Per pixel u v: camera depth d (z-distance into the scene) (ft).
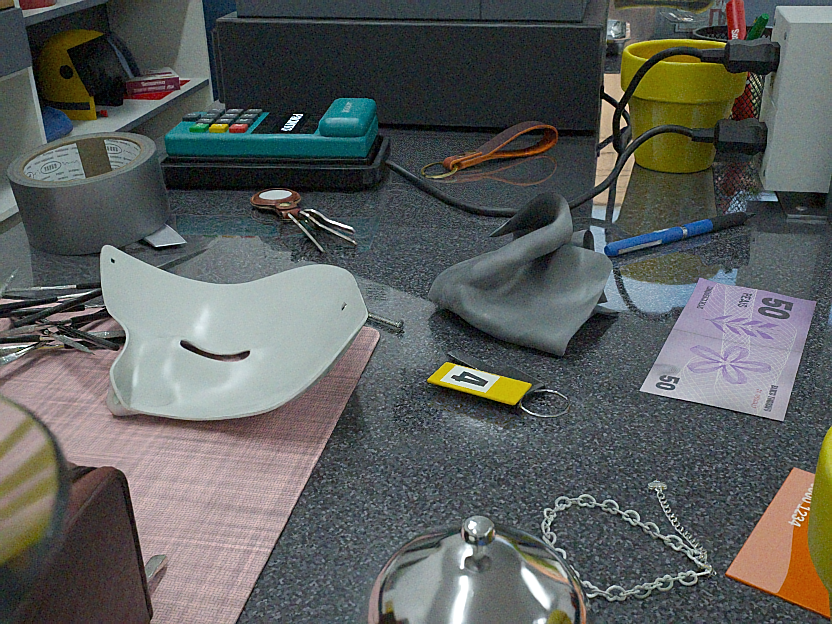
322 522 1.320
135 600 1.091
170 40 10.725
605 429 1.516
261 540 1.279
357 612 1.164
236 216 2.425
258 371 1.670
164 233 2.283
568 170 2.716
